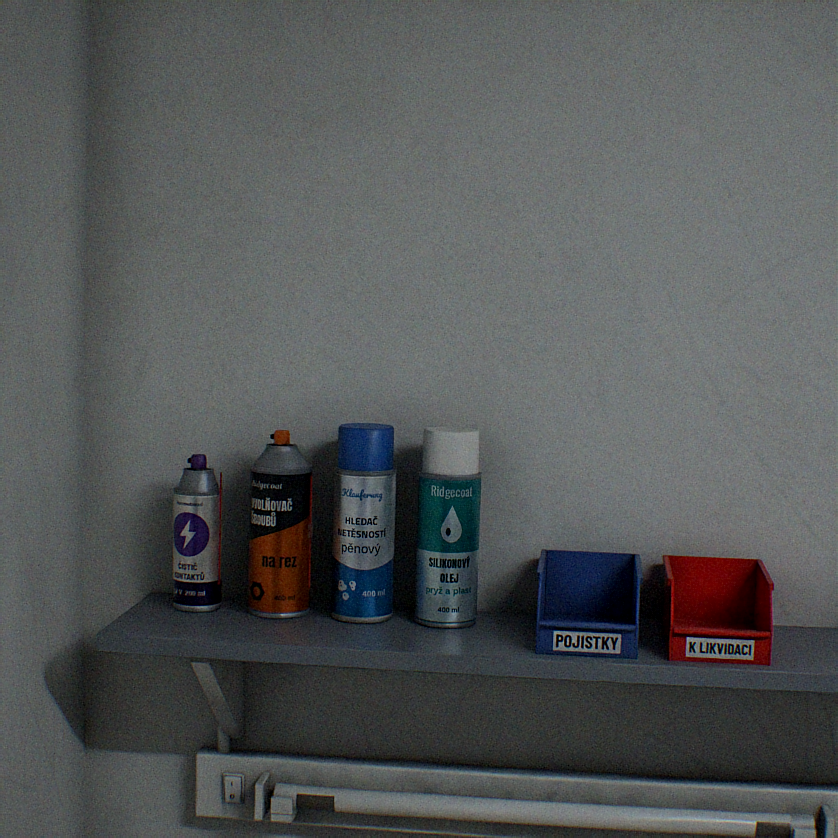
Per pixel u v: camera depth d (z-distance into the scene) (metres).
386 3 1.679
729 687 1.510
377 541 1.645
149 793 1.798
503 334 1.701
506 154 1.681
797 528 1.686
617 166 1.670
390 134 1.693
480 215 1.691
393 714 1.756
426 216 1.697
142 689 1.786
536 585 1.724
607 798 1.708
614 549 1.711
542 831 1.720
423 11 1.676
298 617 1.671
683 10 1.646
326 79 1.695
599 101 1.665
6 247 1.505
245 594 1.762
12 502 1.550
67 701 1.738
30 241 1.569
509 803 1.693
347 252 1.711
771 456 1.682
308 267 1.717
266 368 1.733
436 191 1.694
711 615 1.683
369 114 1.693
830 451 1.674
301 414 1.734
